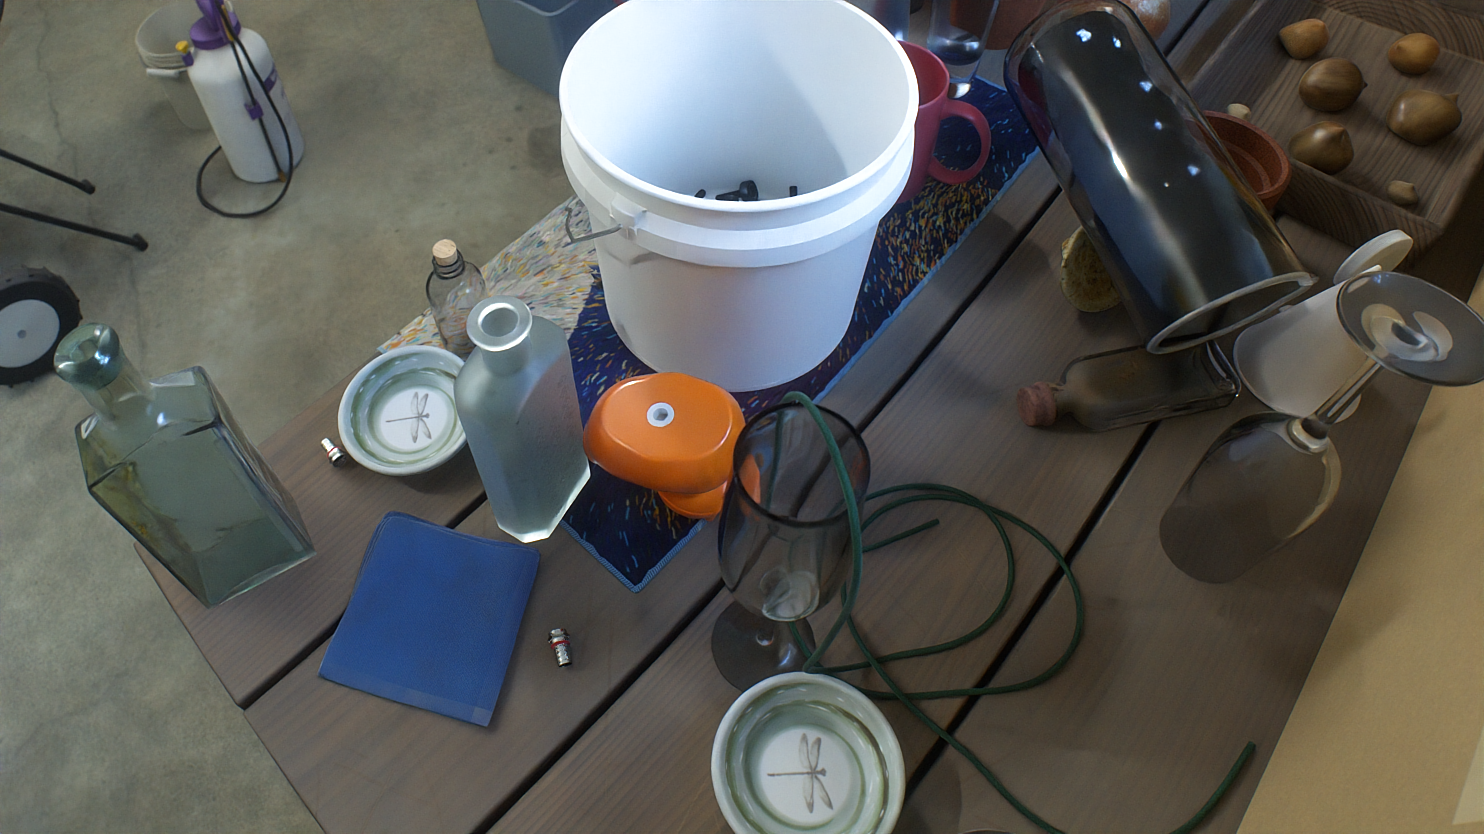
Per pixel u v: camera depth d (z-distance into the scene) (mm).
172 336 1817
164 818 1212
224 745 1276
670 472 490
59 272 1974
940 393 596
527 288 695
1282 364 544
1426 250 590
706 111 678
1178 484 530
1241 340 584
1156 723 445
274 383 1714
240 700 510
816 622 507
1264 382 555
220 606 551
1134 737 442
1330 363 524
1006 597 498
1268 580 484
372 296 1832
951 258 669
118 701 1332
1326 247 632
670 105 668
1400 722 336
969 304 662
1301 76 744
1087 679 465
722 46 640
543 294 689
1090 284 622
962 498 542
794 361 598
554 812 455
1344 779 347
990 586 507
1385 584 428
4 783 1259
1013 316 629
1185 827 410
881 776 436
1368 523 497
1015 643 492
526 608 533
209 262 1943
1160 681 458
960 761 447
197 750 1274
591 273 691
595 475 586
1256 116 719
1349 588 468
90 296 1915
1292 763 398
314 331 1788
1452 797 283
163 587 562
